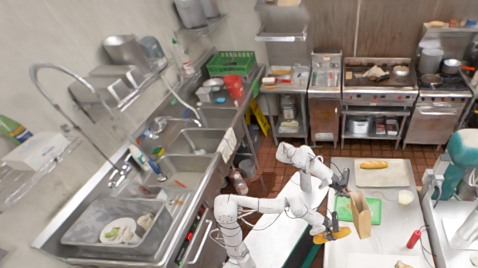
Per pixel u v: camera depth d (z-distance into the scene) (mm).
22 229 1326
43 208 1417
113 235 1631
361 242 1601
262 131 3946
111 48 1619
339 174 2001
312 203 1929
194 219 1842
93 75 1602
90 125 1664
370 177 1971
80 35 1575
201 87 2768
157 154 2154
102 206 1669
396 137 3413
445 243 1585
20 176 1180
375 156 3513
